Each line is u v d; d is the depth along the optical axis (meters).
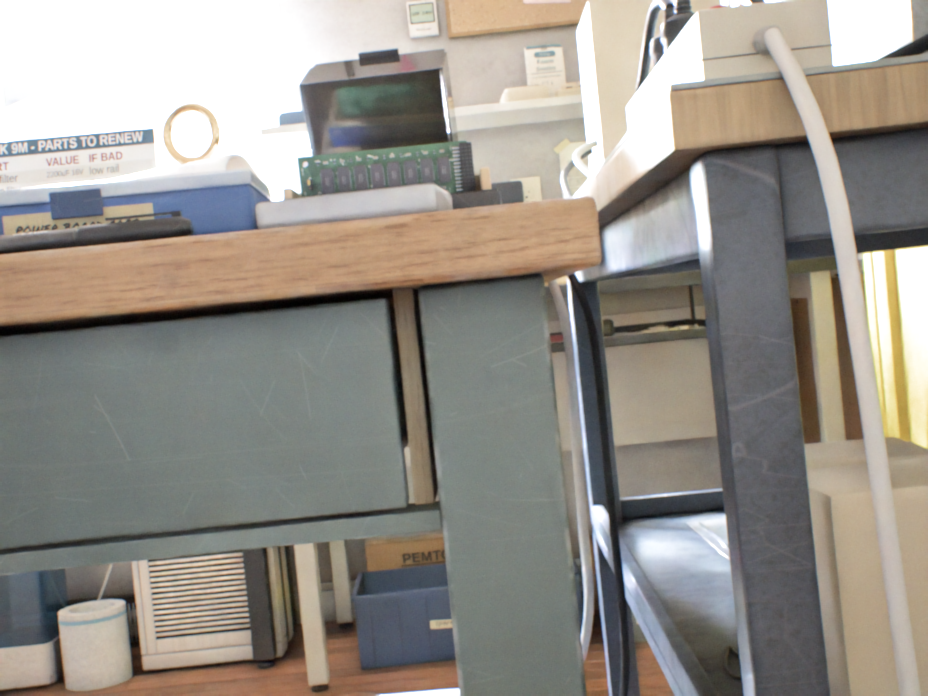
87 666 2.678
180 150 2.946
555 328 2.944
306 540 0.607
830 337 2.439
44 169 1.000
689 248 0.638
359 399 0.604
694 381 2.941
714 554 1.201
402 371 0.625
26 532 0.610
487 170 0.839
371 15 3.025
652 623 0.928
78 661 2.680
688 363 2.940
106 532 0.609
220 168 0.848
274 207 0.591
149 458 0.607
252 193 0.623
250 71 2.967
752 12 0.557
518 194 1.300
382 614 2.605
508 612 0.606
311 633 2.478
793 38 0.557
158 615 2.775
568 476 3.048
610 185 0.780
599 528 1.338
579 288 0.990
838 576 0.601
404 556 2.889
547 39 3.018
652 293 2.933
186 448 0.607
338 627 2.984
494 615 0.606
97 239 0.589
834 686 0.619
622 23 1.232
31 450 0.609
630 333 2.540
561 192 3.028
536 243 0.571
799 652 0.552
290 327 0.604
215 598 2.770
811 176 0.552
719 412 0.567
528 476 0.604
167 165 2.919
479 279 0.599
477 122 2.907
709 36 0.557
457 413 0.604
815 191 0.552
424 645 2.607
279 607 2.762
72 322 0.657
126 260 0.575
